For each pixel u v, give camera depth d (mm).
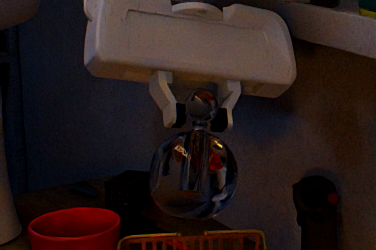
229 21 1054
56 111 2109
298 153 1399
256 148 1487
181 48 1012
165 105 996
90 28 996
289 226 1436
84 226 1364
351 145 1299
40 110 2184
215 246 1495
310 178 1287
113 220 1341
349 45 1041
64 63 2048
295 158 1406
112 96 1877
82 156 2021
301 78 1375
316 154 1364
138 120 1798
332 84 1319
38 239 1276
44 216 1342
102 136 1932
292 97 1397
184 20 1033
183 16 1031
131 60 980
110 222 1346
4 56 2238
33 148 2242
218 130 1014
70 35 2009
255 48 1056
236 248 1486
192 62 1011
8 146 2311
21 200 1699
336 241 1278
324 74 1331
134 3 1010
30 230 1290
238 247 1490
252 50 1053
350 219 1317
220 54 1031
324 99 1337
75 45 1993
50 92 2126
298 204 1271
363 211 1293
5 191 1532
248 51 1050
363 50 1023
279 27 1075
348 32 1040
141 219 1516
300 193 1269
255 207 1505
